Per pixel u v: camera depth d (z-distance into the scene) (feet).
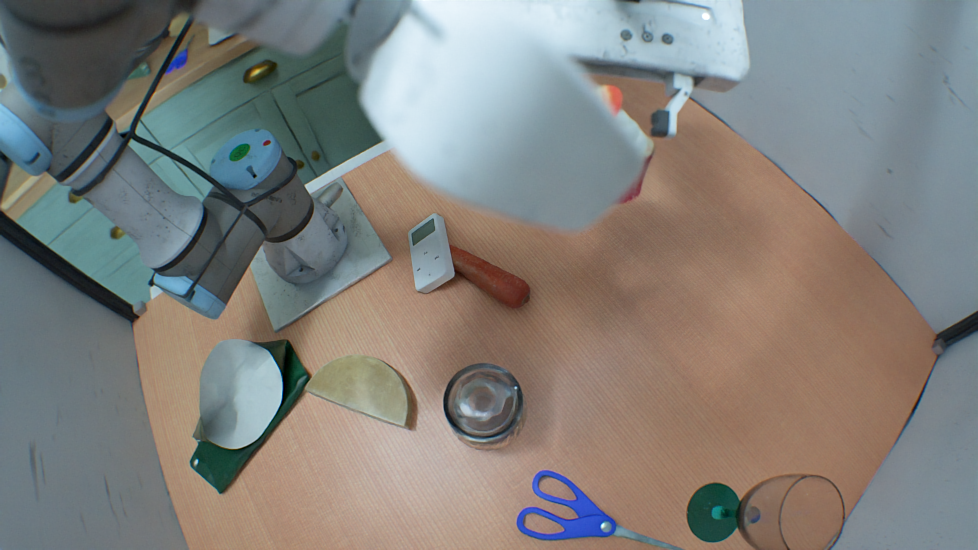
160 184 1.025
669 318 1.707
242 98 3.403
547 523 1.351
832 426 1.410
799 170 1.989
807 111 1.752
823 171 1.848
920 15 0.968
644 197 2.023
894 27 1.103
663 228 1.929
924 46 1.029
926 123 1.193
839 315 1.650
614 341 1.674
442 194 2.087
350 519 1.374
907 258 1.584
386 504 1.403
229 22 0.318
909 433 1.281
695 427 1.480
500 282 1.678
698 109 2.355
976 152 1.023
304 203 1.624
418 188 2.116
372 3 0.470
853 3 1.205
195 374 1.669
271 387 1.596
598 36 0.821
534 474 1.441
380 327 1.754
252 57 3.166
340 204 2.060
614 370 1.615
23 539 0.590
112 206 0.887
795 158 1.976
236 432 1.508
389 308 1.795
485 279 1.708
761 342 1.623
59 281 1.330
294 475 1.455
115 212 0.906
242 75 3.232
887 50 1.191
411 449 1.504
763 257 1.826
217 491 1.411
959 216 1.221
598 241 1.909
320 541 1.330
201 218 1.156
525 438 1.508
